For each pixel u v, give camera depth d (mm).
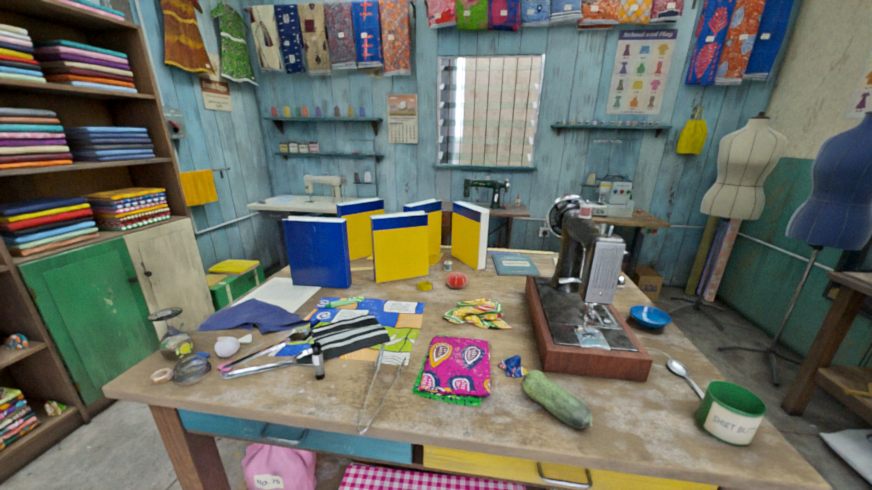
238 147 2894
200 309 2168
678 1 2283
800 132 2233
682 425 603
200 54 2377
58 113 1650
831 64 2049
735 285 2728
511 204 3024
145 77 1777
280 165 3281
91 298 1546
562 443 566
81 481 1323
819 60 2127
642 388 692
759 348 2234
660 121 2658
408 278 1207
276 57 2818
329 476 1076
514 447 561
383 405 641
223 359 764
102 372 1611
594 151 2810
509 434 582
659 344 841
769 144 2086
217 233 2727
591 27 2463
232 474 1366
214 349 798
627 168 2818
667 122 2653
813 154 2134
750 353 2181
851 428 1615
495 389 685
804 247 2157
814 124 2138
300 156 3217
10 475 1329
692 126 2588
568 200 1038
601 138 2766
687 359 784
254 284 2712
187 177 2326
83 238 1551
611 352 709
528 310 997
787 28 2334
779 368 2040
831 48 2054
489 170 3011
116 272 1647
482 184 2789
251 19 2748
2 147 1343
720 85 2514
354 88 2920
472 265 1309
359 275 1227
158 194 1897
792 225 1842
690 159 2723
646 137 2714
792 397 1676
